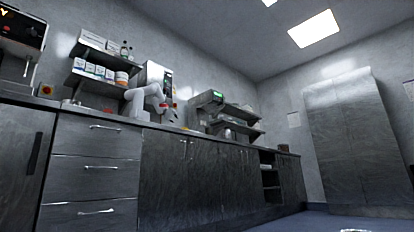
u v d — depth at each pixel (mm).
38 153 927
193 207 1555
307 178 3364
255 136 3557
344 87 2862
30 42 1152
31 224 884
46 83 1543
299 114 3670
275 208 2604
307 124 3538
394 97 2798
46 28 1233
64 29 1802
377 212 2419
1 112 906
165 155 1490
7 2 1547
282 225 2176
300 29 2975
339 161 2728
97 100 1851
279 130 3878
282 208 2741
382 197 2361
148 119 1498
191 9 2560
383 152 2434
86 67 1640
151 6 2495
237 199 1969
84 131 1135
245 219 2099
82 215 995
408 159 2583
